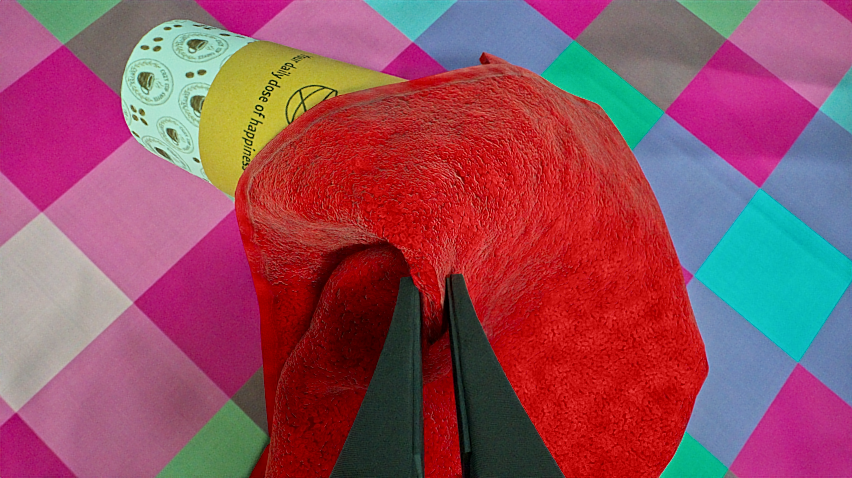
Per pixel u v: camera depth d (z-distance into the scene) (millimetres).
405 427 80
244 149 165
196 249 221
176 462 201
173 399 206
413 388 89
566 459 201
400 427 80
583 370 207
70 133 230
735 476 214
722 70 262
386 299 136
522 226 148
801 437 220
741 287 235
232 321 215
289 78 164
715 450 216
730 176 248
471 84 157
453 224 122
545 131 158
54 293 213
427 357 124
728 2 272
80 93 235
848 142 257
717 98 258
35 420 201
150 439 202
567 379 207
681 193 244
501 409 82
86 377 206
